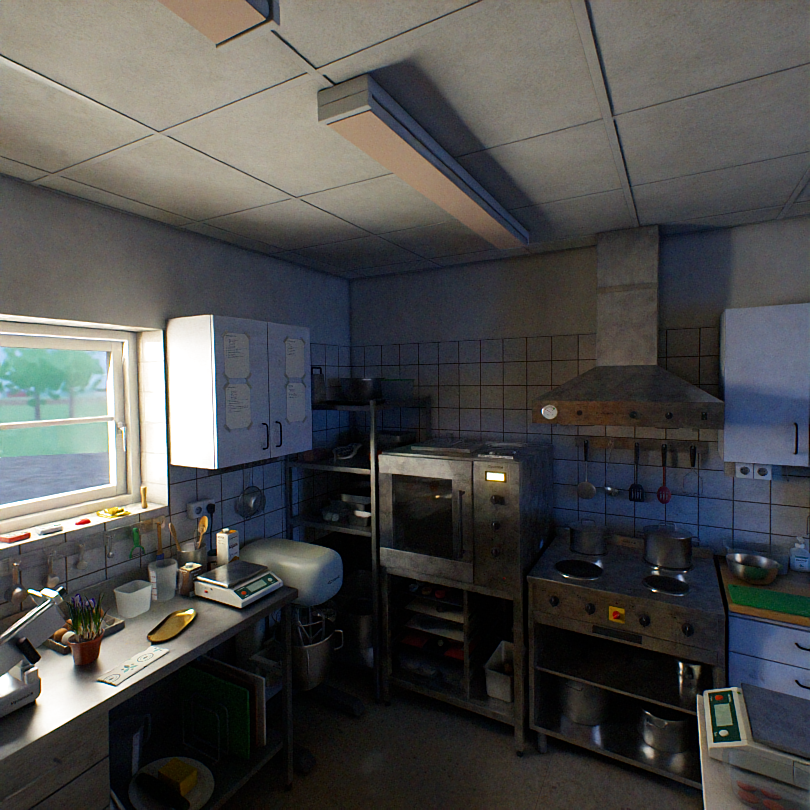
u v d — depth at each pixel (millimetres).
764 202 2160
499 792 2196
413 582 2925
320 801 2162
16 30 1065
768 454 2168
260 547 2626
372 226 2391
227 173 1771
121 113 1380
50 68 1188
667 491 2627
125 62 1164
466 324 3208
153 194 1966
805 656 1939
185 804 1854
